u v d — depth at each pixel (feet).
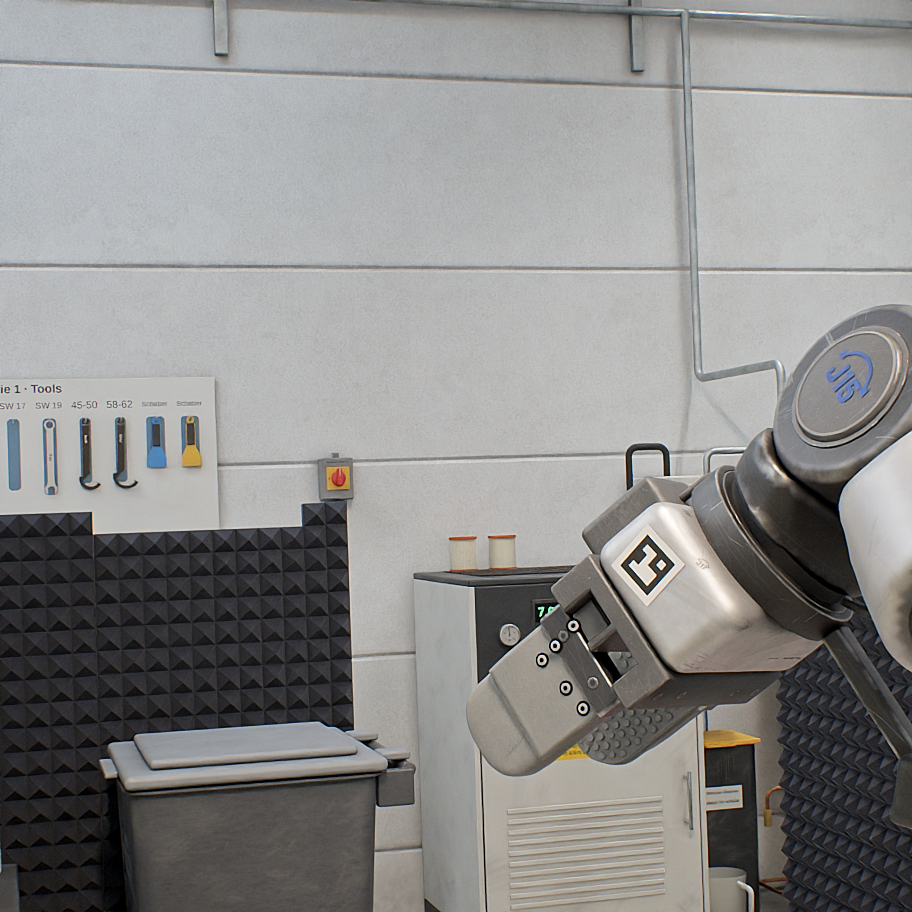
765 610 1.806
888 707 1.810
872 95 19.004
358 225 17.299
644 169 18.193
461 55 17.662
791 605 1.801
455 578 15.671
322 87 17.240
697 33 18.415
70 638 11.350
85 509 16.404
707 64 18.437
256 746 10.239
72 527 11.359
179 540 11.502
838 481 1.723
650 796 15.626
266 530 11.725
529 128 17.845
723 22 18.506
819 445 1.750
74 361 16.470
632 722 2.093
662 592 1.801
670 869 15.658
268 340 17.005
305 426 17.082
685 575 1.788
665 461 17.402
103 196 16.597
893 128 19.047
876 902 11.012
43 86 16.471
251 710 11.671
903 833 10.711
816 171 18.763
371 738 11.179
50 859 11.253
